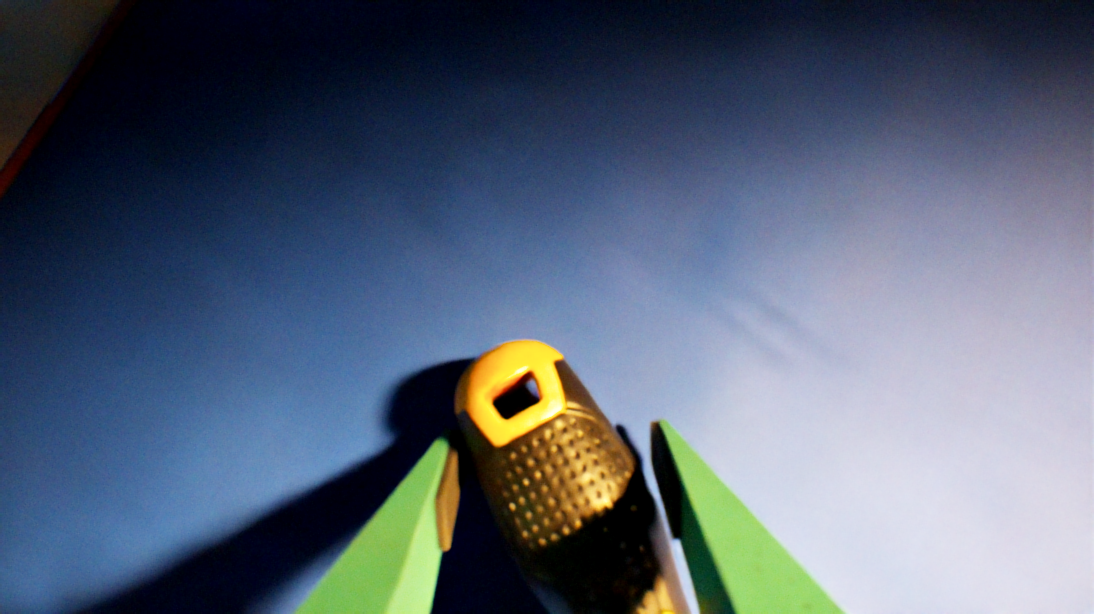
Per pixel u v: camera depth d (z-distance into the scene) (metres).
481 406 0.159
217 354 0.195
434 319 0.195
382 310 0.196
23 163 0.209
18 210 0.206
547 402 0.158
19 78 0.201
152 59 0.215
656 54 0.209
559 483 0.153
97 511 0.188
